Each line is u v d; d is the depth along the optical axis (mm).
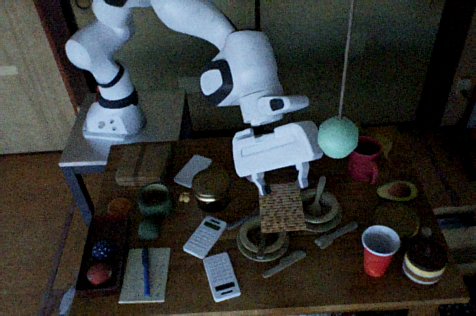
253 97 881
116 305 1080
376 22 2096
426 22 2102
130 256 1172
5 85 2268
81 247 2086
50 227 2184
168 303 1075
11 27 2062
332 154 210
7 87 2276
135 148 1416
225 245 1181
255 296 1073
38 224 2202
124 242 1176
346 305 1044
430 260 1022
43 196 2332
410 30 2127
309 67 2248
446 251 1124
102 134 1618
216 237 1189
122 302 1083
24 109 2369
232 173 1363
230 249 1171
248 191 1308
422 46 2185
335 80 2303
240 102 910
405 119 2482
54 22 2034
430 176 2250
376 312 1699
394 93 2365
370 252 1020
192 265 1145
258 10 2042
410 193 1206
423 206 1228
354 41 2158
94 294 1089
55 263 2032
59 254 2066
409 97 2384
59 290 1934
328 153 211
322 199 1237
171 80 2321
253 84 882
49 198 2319
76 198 1658
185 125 1874
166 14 1026
